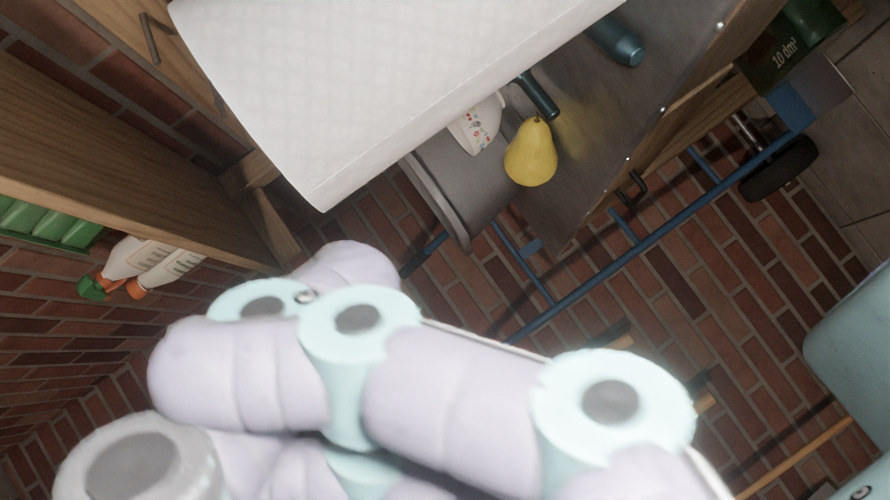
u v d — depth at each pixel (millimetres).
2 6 710
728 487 1901
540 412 60
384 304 75
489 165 1036
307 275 97
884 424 341
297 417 71
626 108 537
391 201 2107
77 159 766
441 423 64
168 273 1283
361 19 263
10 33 754
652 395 61
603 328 1995
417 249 2078
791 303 1958
